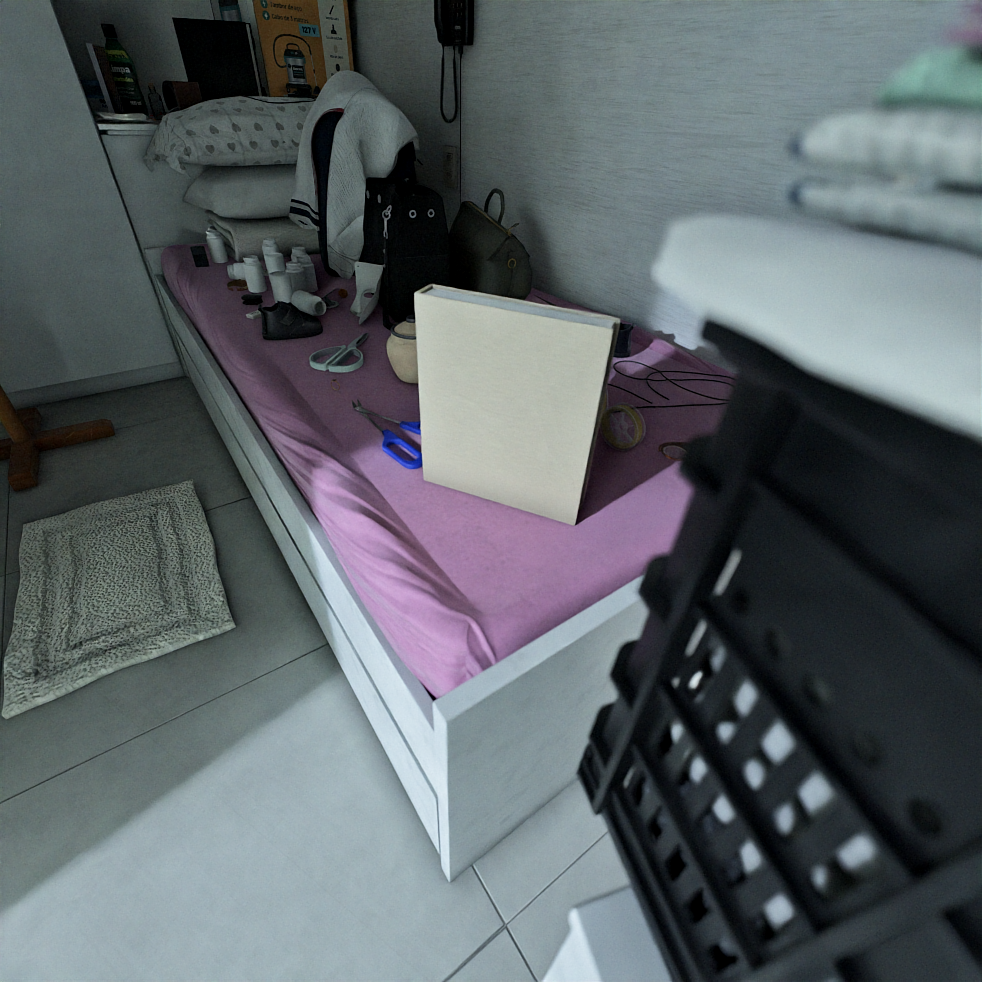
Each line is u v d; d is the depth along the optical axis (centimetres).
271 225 157.8
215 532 135.0
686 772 27.5
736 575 17.6
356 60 205.6
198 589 118.0
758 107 95.3
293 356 106.3
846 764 14.4
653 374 107.3
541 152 142.0
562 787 87.0
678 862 27.1
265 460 94.6
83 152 152.8
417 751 65.6
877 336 8.9
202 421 178.0
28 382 173.9
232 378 113.3
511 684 51.4
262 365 100.7
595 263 139.3
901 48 77.3
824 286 9.9
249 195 146.9
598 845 82.3
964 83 10.5
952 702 11.5
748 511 16.5
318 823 83.0
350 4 195.9
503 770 64.2
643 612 63.3
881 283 9.5
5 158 144.5
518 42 136.1
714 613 18.8
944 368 8.0
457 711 48.2
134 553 126.5
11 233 153.0
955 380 7.9
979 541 10.5
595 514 70.3
